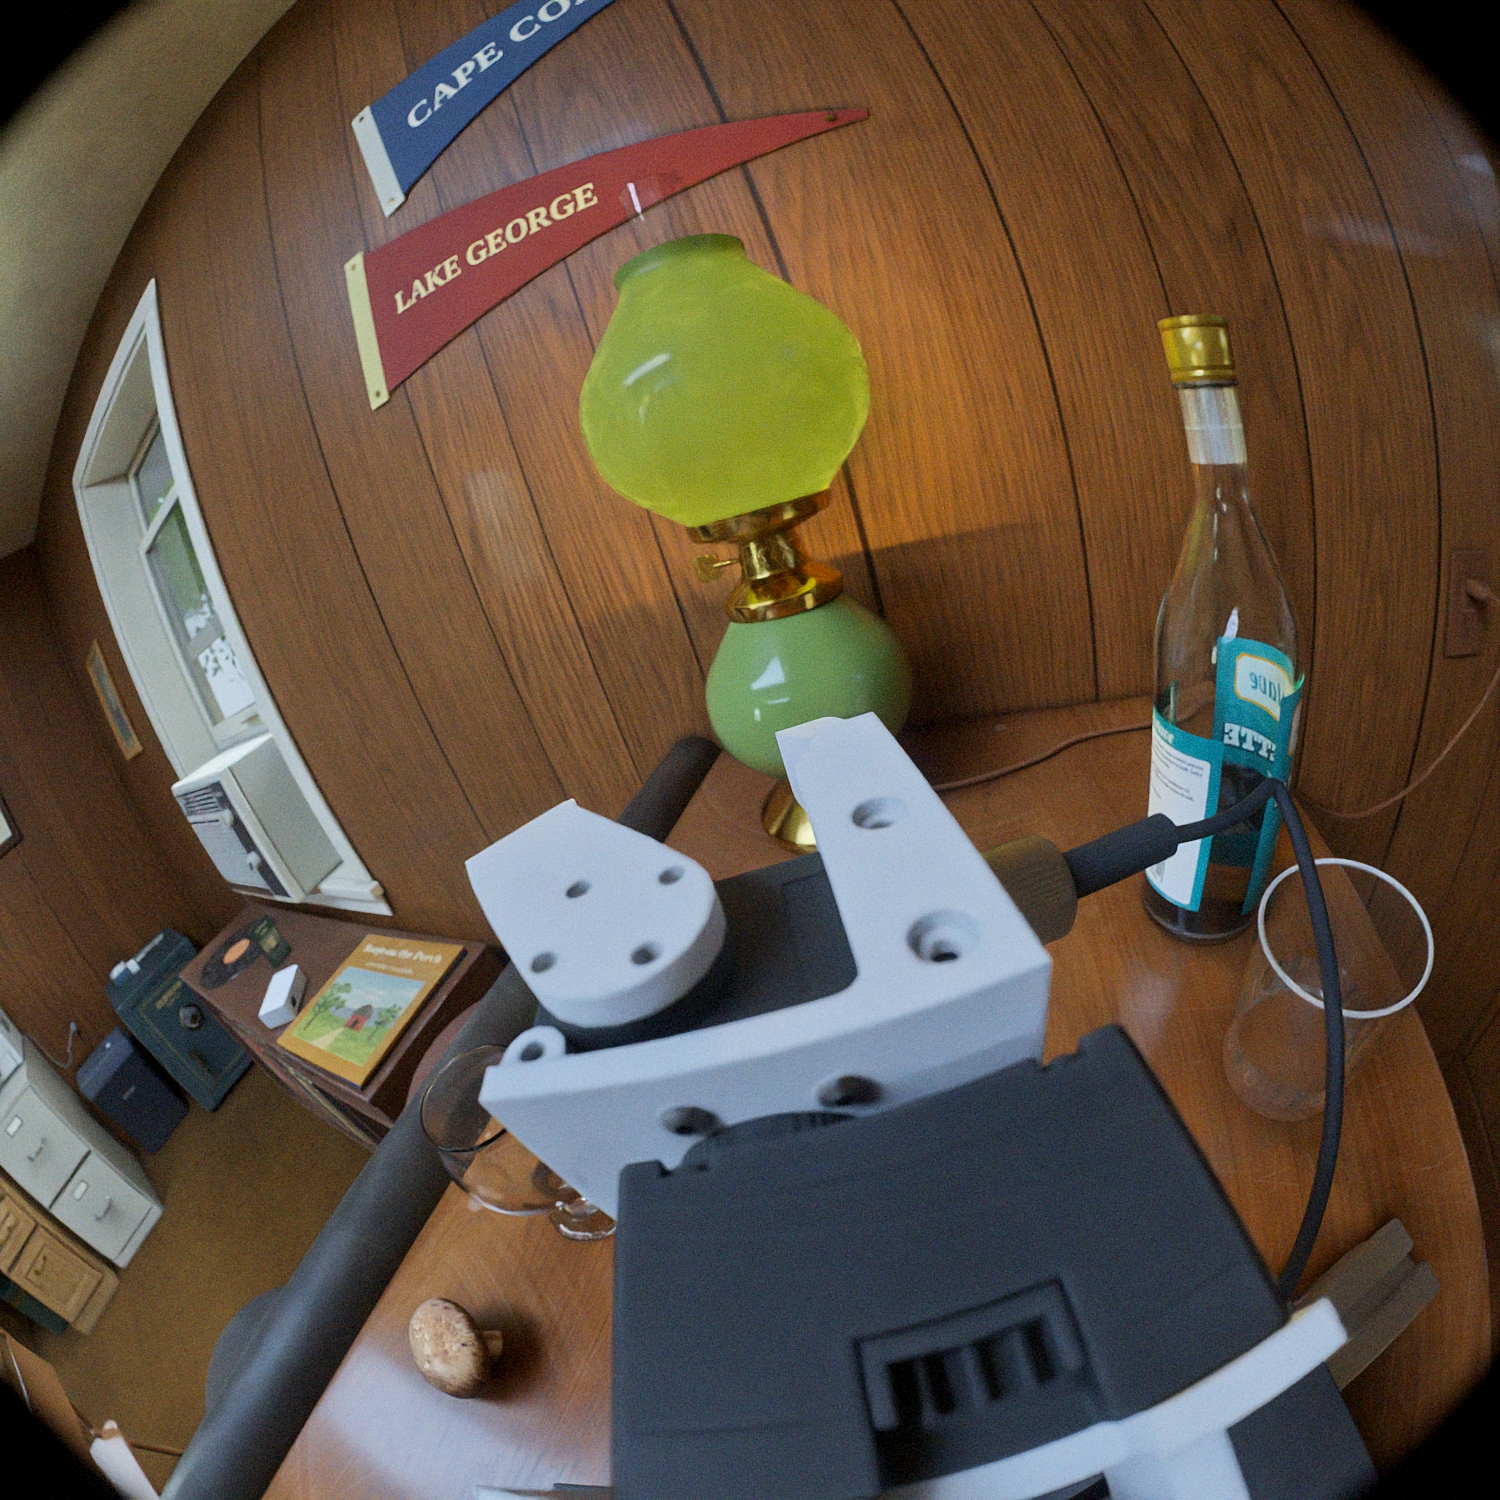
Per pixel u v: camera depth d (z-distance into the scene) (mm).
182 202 389
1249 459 337
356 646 729
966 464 427
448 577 625
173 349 553
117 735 1379
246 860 1035
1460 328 150
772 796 471
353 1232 195
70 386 673
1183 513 383
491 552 593
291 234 426
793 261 377
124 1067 1242
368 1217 204
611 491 524
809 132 305
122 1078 1215
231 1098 1530
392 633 695
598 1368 147
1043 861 50
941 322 374
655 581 559
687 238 262
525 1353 153
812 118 296
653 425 279
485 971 937
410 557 627
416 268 435
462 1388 121
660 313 263
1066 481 407
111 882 1533
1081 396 369
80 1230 601
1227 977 219
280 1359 116
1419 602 310
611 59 284
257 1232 986
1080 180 269
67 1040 1125
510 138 345
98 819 1514
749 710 374
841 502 474
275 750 1029
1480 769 329
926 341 386
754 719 373
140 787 1540
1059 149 258
